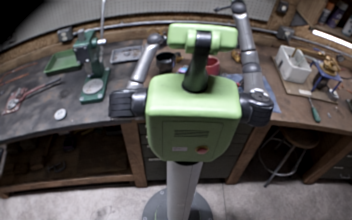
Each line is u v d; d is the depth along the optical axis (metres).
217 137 0.779
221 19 1.245
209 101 0.676
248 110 0.758
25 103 1.031
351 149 1.610
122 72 1.185
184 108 0.655
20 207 1.702
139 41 1.296
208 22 1.250
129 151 1.416
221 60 1.329
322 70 1.218
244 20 0.832
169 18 1.191
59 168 1.656
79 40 0.748
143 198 1.931
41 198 1.768
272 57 1.407
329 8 0.902
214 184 2.068
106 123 1.097
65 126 1.034
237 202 2.054
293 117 1.270
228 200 2.046
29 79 1.088
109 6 0.960
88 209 1.825
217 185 2.070
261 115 0.775
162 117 0.662
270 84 1.327
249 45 0.913
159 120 0.674
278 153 2.278
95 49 0.890
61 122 1.032
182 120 0.684
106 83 1.116
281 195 2.146
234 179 1.993
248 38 0.892
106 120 1.076
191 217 1.805
